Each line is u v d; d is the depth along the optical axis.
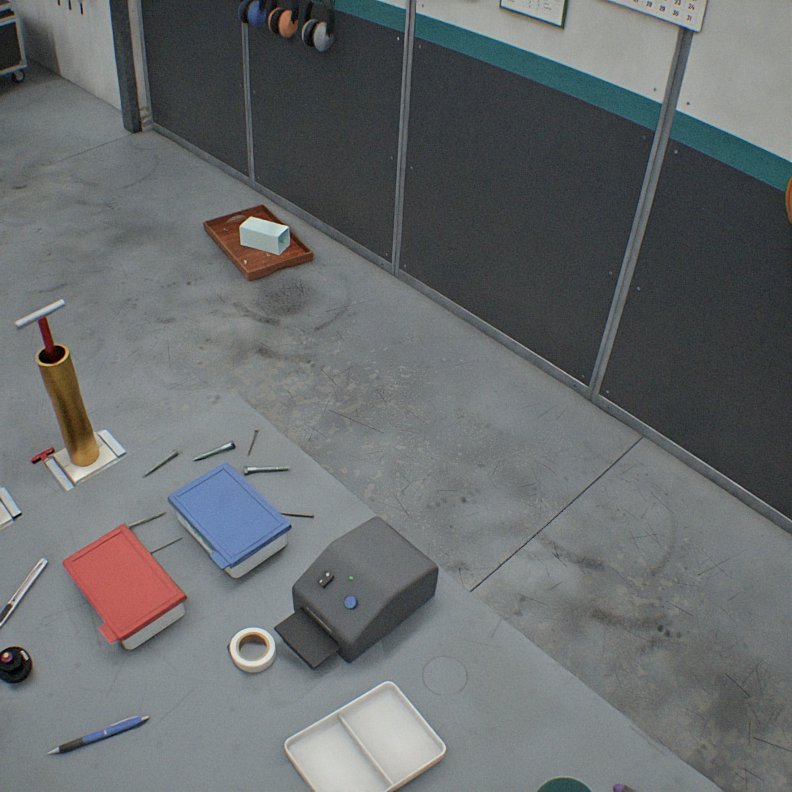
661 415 2.426
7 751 0.846
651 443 2.500
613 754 0.903
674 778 0.876
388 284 3.059
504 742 0.914
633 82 1.952
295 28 2.728
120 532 1.056
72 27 4.219
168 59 3.587
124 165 3.715
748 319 2.035
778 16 1.578
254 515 1.095
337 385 2.627
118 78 3.828
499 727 0.929
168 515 1.145
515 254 2.571
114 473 1.197
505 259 2.616
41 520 1.118
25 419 2.428
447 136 2.538
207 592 1.053
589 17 1.946
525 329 2.703
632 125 2.020
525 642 1.022
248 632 0.991
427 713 0.940
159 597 0.984
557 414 2.578
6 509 1.237
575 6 1.958
